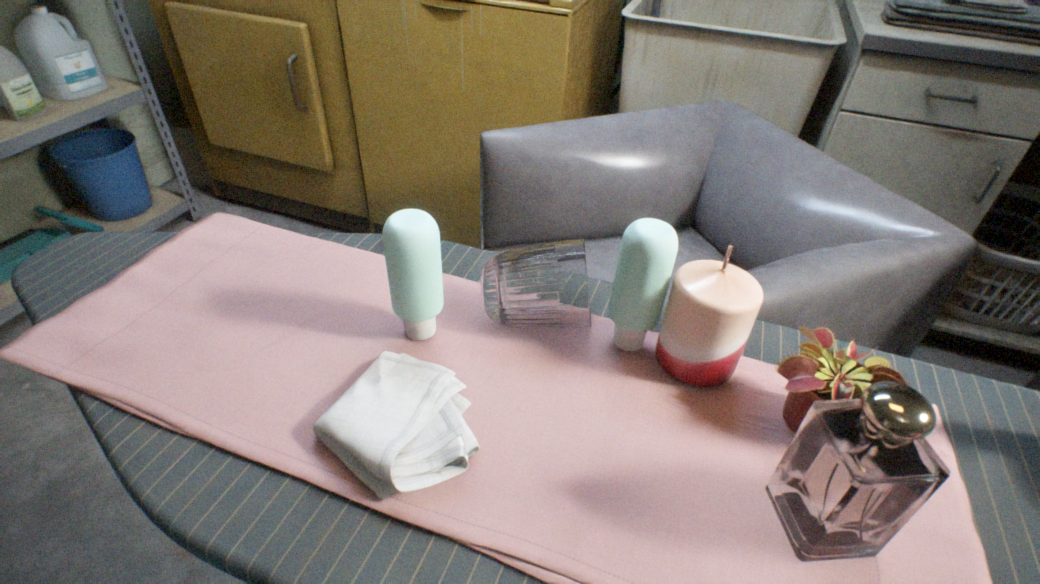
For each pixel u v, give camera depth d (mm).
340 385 465
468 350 501
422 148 1772
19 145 1573
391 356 476
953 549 376
